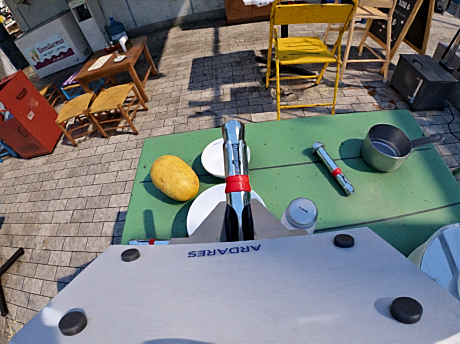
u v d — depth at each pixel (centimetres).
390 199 34.3
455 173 53.9
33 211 139.6
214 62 221.1
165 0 287.1
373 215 33.4
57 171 161.0
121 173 147.1
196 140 50.2
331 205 35.9
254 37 248.7
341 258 5.2
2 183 167.5
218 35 268.8
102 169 152.7
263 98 171.4
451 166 108.3
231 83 191.1
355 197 35.9
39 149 168.8
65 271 108.6
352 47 208.3
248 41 243.2
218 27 289.3
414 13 122.5
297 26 257.4
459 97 129.9
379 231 31.6
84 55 303.4
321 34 235.1
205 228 10.7
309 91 169.2
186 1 291.2
